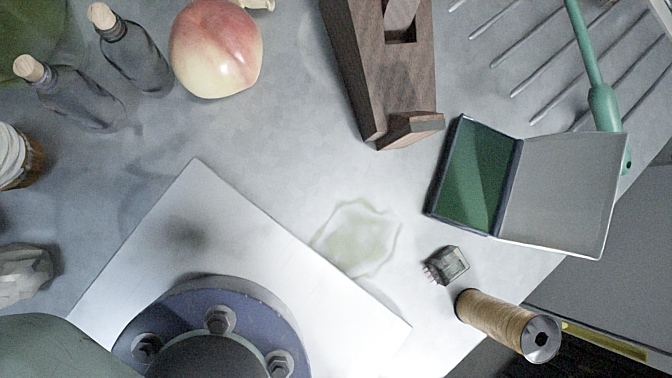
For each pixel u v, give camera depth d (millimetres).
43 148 256
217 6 204
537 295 804
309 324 263
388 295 286
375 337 269
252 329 213
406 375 286
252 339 213
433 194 290
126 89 266
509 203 287
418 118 219
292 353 215
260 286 254
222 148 274
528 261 304
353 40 238
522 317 219
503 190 288
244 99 277
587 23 325
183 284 237
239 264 258
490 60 307
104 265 259
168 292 225
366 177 288
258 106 279
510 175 286
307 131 283
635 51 332
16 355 78
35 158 241
